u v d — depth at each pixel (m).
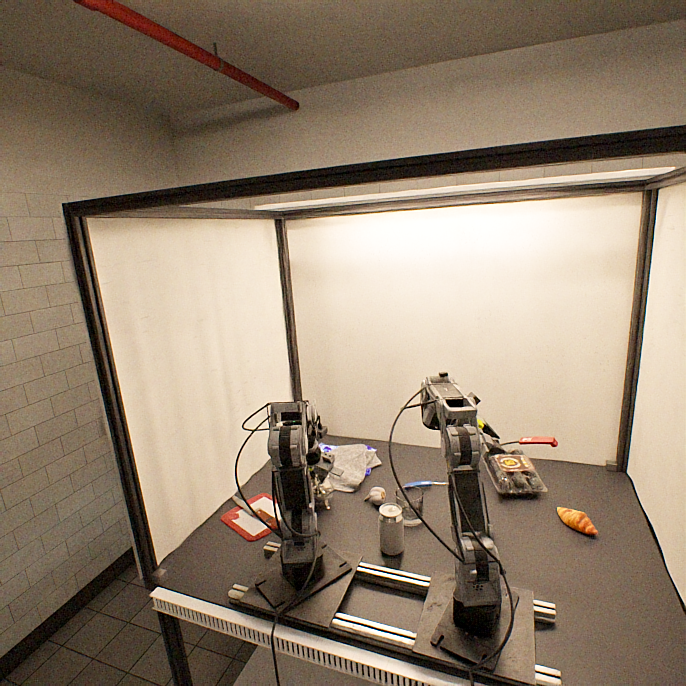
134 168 2.391
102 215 0.953
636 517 1.244
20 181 1.827
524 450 1.609
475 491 0.928
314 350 1.826
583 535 1.189
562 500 1.347
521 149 0.573
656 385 1.210
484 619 0.853
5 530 1.809
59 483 2.034
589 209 1.341
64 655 1.903
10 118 1.777
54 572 2.017
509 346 1.537
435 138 2.145
